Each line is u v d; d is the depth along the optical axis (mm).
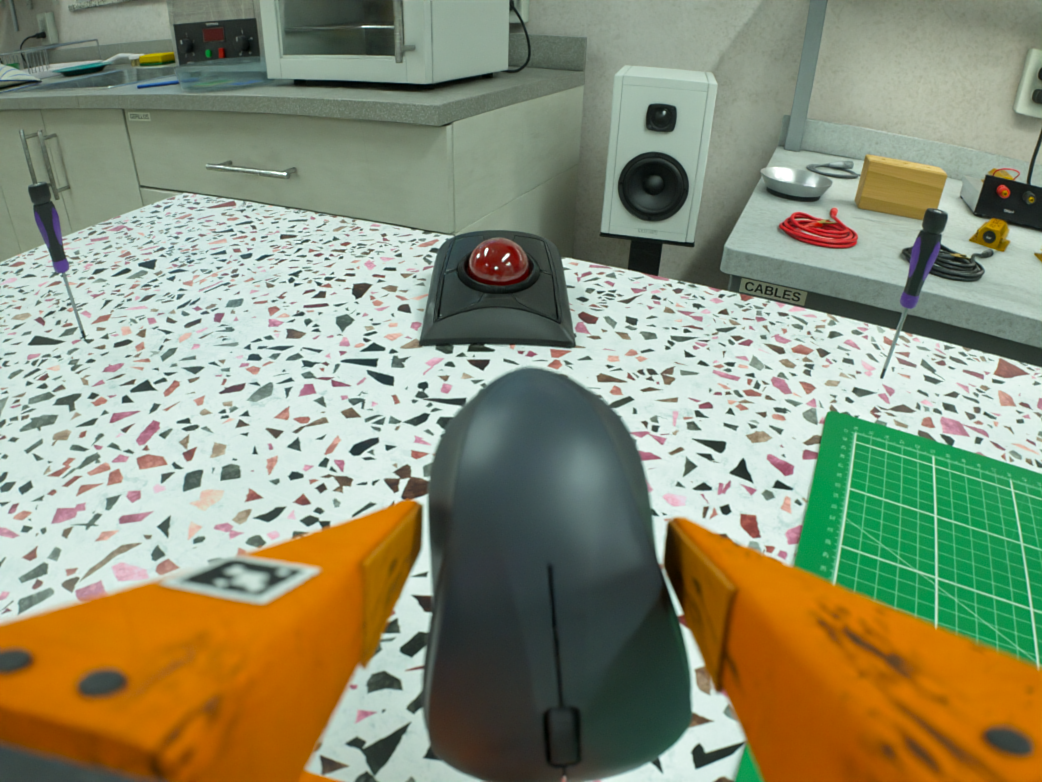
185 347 471
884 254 683
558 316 479
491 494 120
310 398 415
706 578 107
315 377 437
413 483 347
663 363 460
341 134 975
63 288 569
